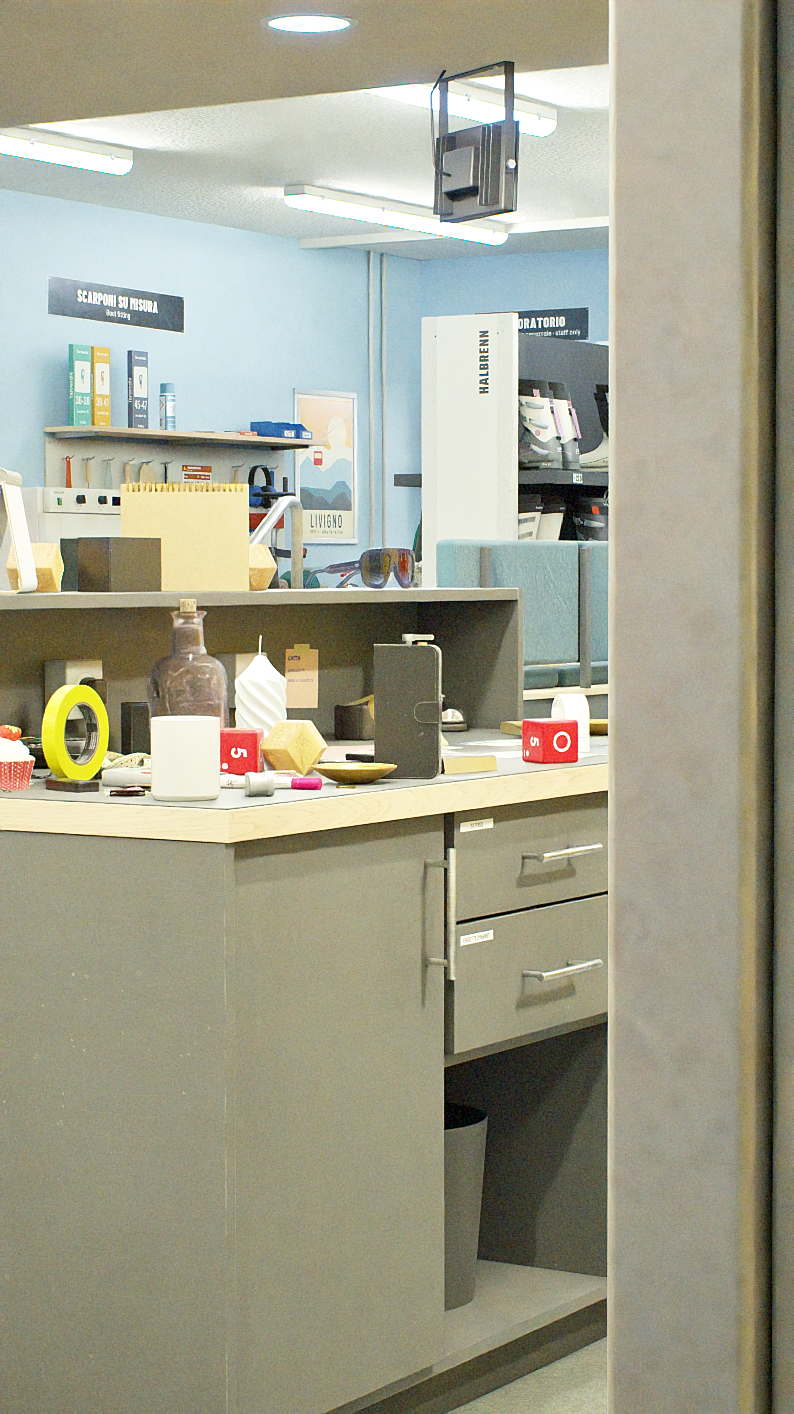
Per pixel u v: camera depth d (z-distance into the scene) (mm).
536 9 6360
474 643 4985
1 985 3521
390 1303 3713
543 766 4024
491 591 4860
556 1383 4096
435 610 5023
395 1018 3707
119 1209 3440
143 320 11944
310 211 11902
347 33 6641
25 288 11307
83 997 3456
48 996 3484
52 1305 3500
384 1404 3816
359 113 9345
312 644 4767
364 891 3638
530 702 7877
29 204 11316
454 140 7215
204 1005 3362
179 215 12029
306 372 12977
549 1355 4195
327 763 3955
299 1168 3528
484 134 7065
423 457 10564
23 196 11284
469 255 13583
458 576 7549
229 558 4330
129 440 11891
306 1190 3542
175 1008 3385
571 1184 4320
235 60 6990
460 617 4997
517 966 3972
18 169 10638
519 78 8684
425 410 10552
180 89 7411
